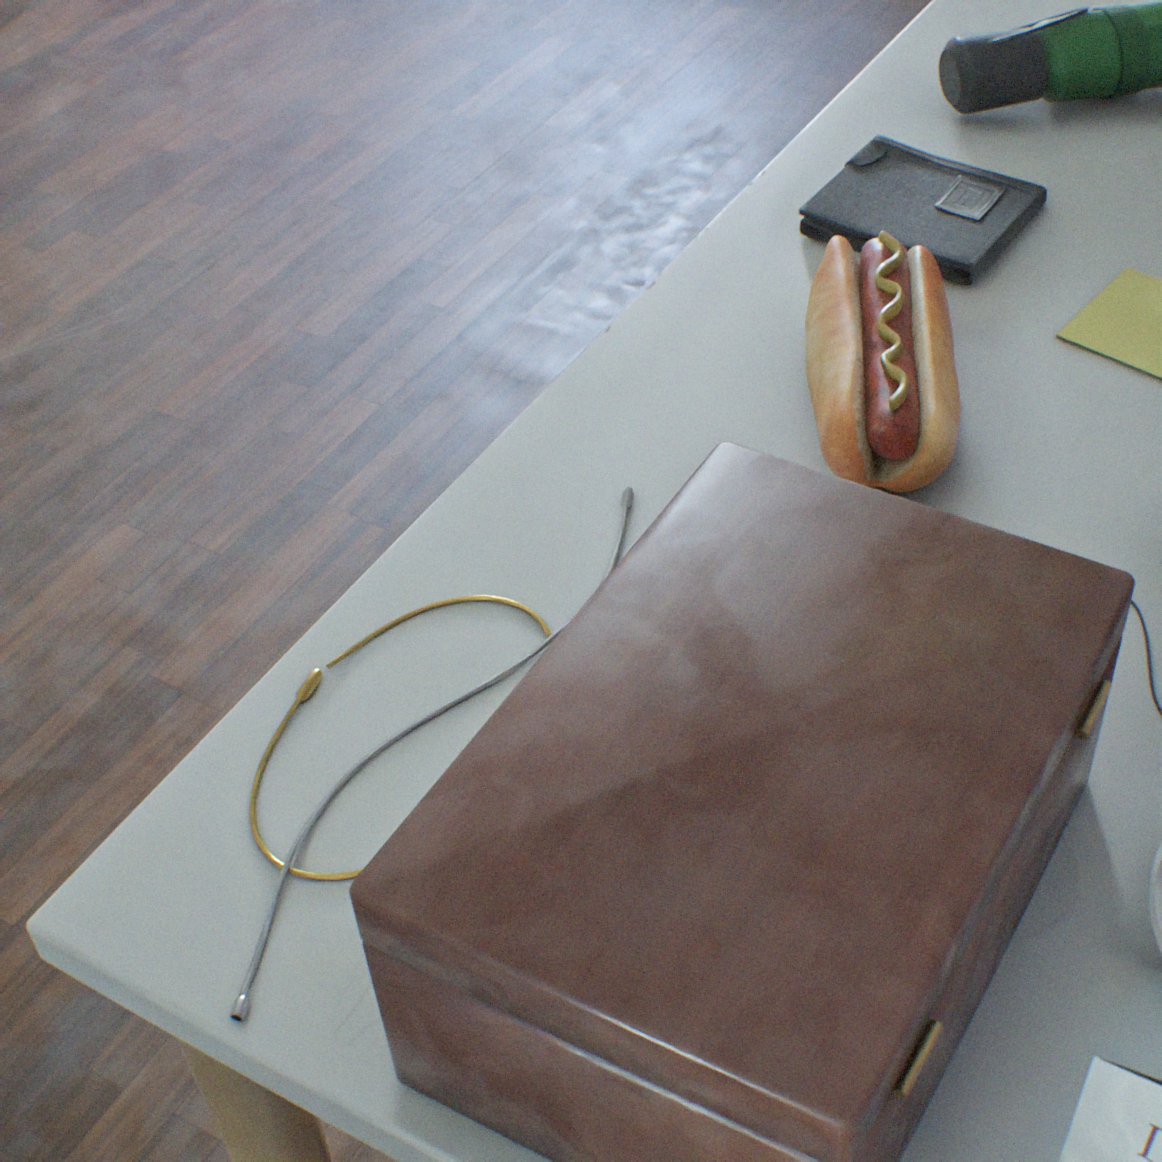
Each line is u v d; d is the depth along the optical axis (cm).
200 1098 133.8
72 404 204.5
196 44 279.2
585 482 72.6
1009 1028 52.0
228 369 208.3
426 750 61.7
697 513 55.6
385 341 211.0
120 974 54.9
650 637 51.5
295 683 64.5
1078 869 56.4
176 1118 132.4
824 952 42.8
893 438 67.7
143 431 199.7
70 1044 137.8
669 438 74.6
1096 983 53.0
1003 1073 50.8
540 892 44.6
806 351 74.4
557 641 51.5
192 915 56.6
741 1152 42.6
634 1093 43.6
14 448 198.6
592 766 47.8
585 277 219.7
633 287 217.5
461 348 209.1
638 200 233.6
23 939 146.0
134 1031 138.7
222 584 179.2
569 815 46.5
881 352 71.3
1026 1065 51.0
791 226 87.2
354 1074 51.9
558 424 75.7
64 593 179.3
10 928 146.9
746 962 42.7
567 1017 42.8
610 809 46.6
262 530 185.4
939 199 86.2
